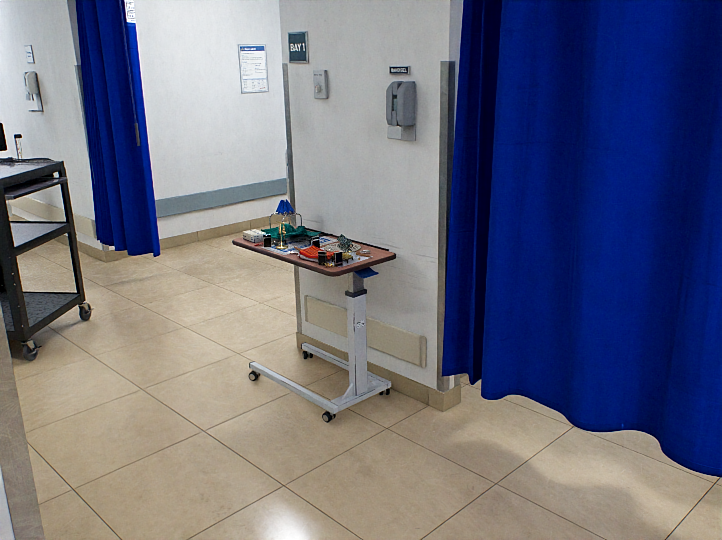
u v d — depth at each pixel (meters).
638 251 2.475
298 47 3.401
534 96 2.593
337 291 3.633
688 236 2.313
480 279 2.983
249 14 6.313
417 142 2.990
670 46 2.257
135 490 2.728
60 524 2.546
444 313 3.104
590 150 2.424
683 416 2.416
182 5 5.844
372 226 3.321
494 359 2.886
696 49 2.212
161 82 5.848
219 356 3.924
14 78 6.345
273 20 6.507
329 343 3.790
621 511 2.535
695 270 2.274
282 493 2.681
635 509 2.544
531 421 3.154
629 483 2.695
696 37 2.204
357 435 3.072
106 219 5.536
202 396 3.465
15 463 1.109
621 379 2.625
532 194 2.712
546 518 2.504
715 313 2.244
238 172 6.574
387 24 2.962
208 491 2.707
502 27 2.528
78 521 2.558
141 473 2.838
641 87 2.301
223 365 3.808
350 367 3.217
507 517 2.513
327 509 2.580
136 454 2.975
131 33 4.758
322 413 3.268
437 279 3.090
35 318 4.045
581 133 2.469
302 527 2.486
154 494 2.699
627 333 2.570
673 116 2.312
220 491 2.705
